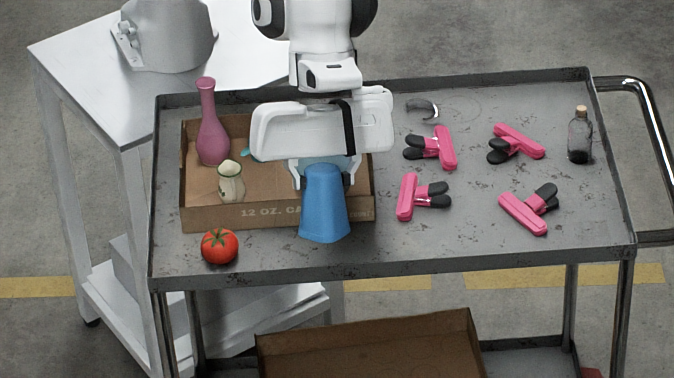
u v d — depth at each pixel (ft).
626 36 14.430
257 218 8.575
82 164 13.404
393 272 8.295
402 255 8.424
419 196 8.661
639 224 12.552
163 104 9.430
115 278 11.630
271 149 7.549
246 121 9.106
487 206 8.682
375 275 8.302
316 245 8.510
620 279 8.449
